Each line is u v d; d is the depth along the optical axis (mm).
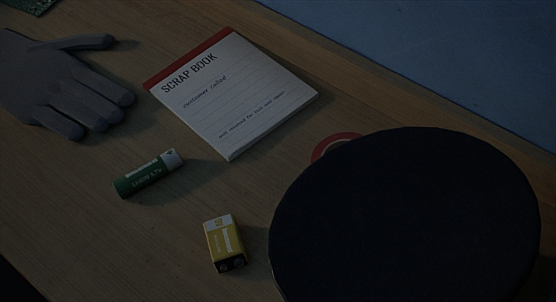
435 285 606
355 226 650
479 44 737
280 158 887
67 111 979
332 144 859
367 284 618
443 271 611
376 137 697
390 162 680
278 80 946
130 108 978
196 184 890
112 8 1095
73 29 1087
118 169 926
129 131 957
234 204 864
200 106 947
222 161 901
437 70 805
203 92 959
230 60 981
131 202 894
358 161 687
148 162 898
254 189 870
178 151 923
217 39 1007
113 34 1064
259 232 837
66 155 955
